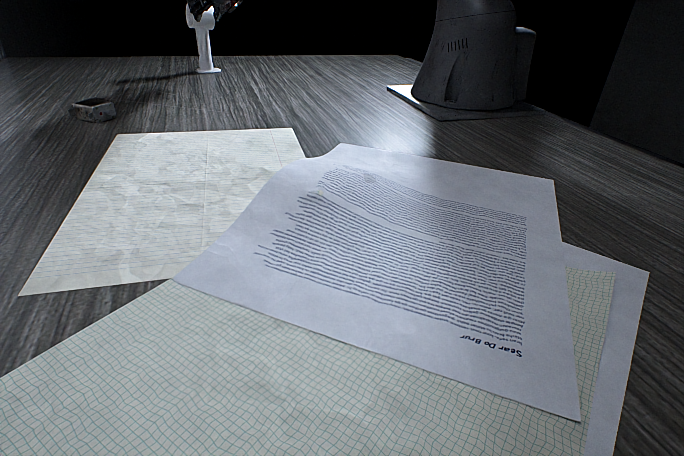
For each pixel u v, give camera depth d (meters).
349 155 0.654
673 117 2.788
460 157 0.673
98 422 0.255
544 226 0.490
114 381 0.280
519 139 0.766
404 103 0.953
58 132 0.689
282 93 0.981
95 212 0.472
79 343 0.307
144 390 0.275
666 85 2.802
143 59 1.264
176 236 0.437
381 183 0.530
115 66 1.158
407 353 0.312
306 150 0.669
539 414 0.273
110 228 0.444
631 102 3.042
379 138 0.736
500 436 0.258
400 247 0.433
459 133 0.781
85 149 0.631
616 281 0.403
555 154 0.706
